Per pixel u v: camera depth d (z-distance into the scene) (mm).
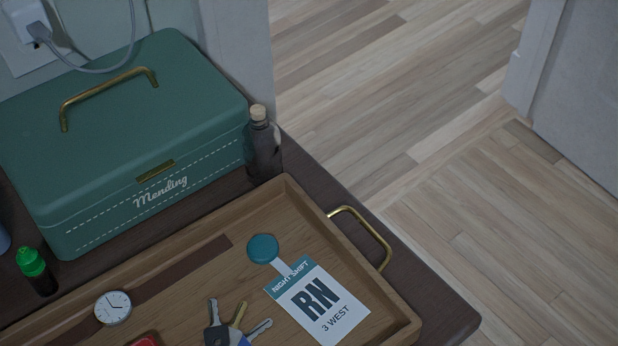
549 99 1766
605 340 1497
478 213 1720
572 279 1594
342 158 1845
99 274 639
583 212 1715
